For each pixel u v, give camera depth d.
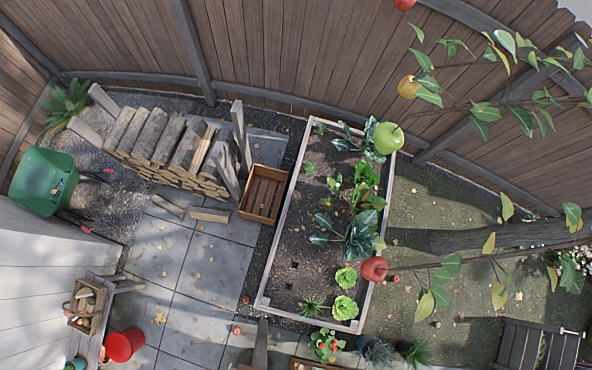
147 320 1.754
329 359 1.453
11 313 0.831
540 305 1.760
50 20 1.182
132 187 1.976
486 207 1.979
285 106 1.983
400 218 1.942
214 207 1.940
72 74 1.946
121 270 1.834
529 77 0.729
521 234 0.967
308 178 1.580
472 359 1.676
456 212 1.962
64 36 1.387
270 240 1.900
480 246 1.339
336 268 1.465
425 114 0.306
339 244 1.495
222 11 1.121
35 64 1.642
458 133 1.398
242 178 2.000
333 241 1.494
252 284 1.831
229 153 1.421
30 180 1.510
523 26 0.573
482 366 1.656
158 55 1.613
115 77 1.950
